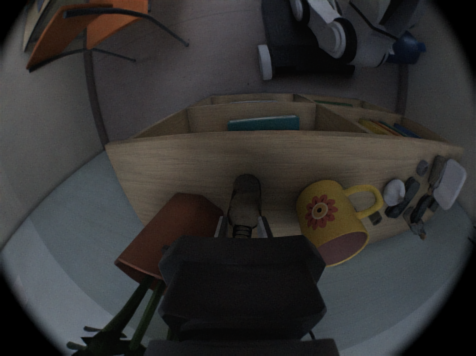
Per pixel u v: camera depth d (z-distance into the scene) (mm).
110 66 890
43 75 412
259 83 878
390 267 191
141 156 232
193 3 647
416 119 525
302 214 190
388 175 183
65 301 121
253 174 218
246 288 61
